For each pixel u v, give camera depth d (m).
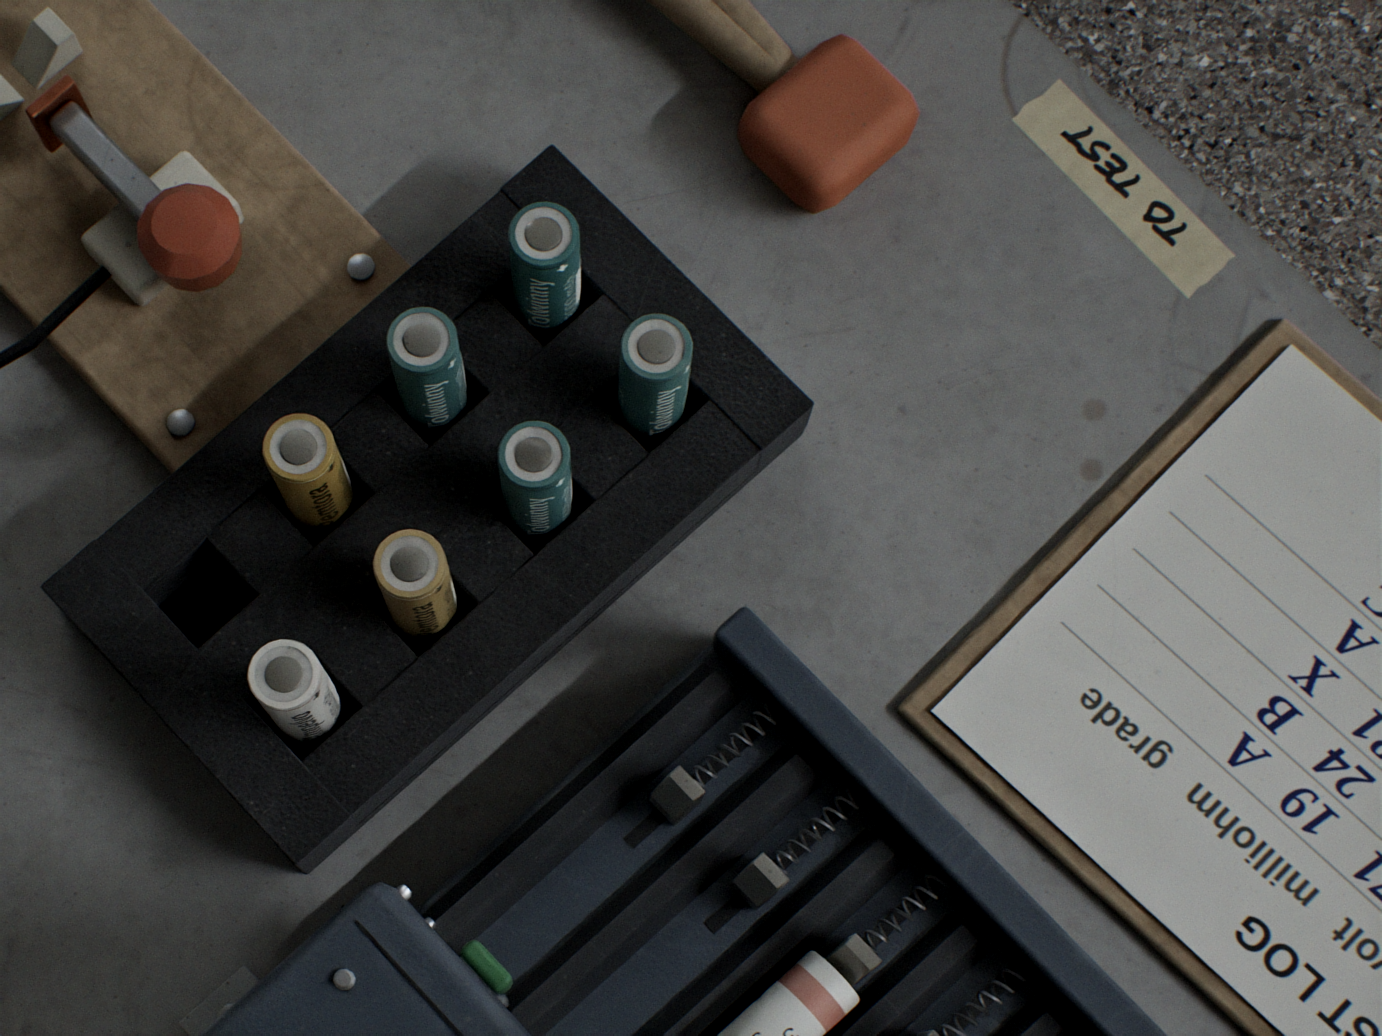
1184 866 0.626
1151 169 0.667
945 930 0.606
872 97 0.648
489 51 0.683
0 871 0.647
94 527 0.663
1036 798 0.631
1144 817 0.629
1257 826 0.627
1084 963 0.590
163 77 0.674
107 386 0.658
